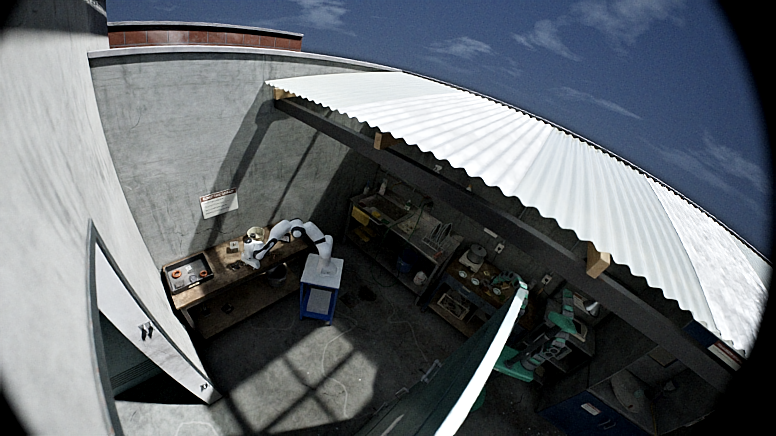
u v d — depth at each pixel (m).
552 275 2.258
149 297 1.042
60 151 0.427
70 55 0.530
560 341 1.395
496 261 2.710
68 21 0.479
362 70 2.364
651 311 0.572
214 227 2.049
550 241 0.834
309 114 1.594
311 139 2.396
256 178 2.148
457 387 0.522
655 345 1.083
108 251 0.635
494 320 0.764
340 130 1.432
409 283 3.124
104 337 1.108
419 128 1.189
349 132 1.385
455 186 1.054
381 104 1.454
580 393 1.547
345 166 3.028
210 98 1.474
